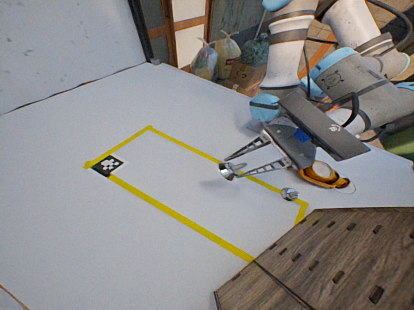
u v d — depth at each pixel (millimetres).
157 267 289
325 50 1557
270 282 225
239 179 418
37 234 294
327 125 161
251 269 282
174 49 1545
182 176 402
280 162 234
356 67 206
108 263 283
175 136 475
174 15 1354
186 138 476
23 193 332
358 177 475
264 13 2636
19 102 459
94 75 570
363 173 487
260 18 2794
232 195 389
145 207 347
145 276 280
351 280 164
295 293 175
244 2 2107
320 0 245
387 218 224
